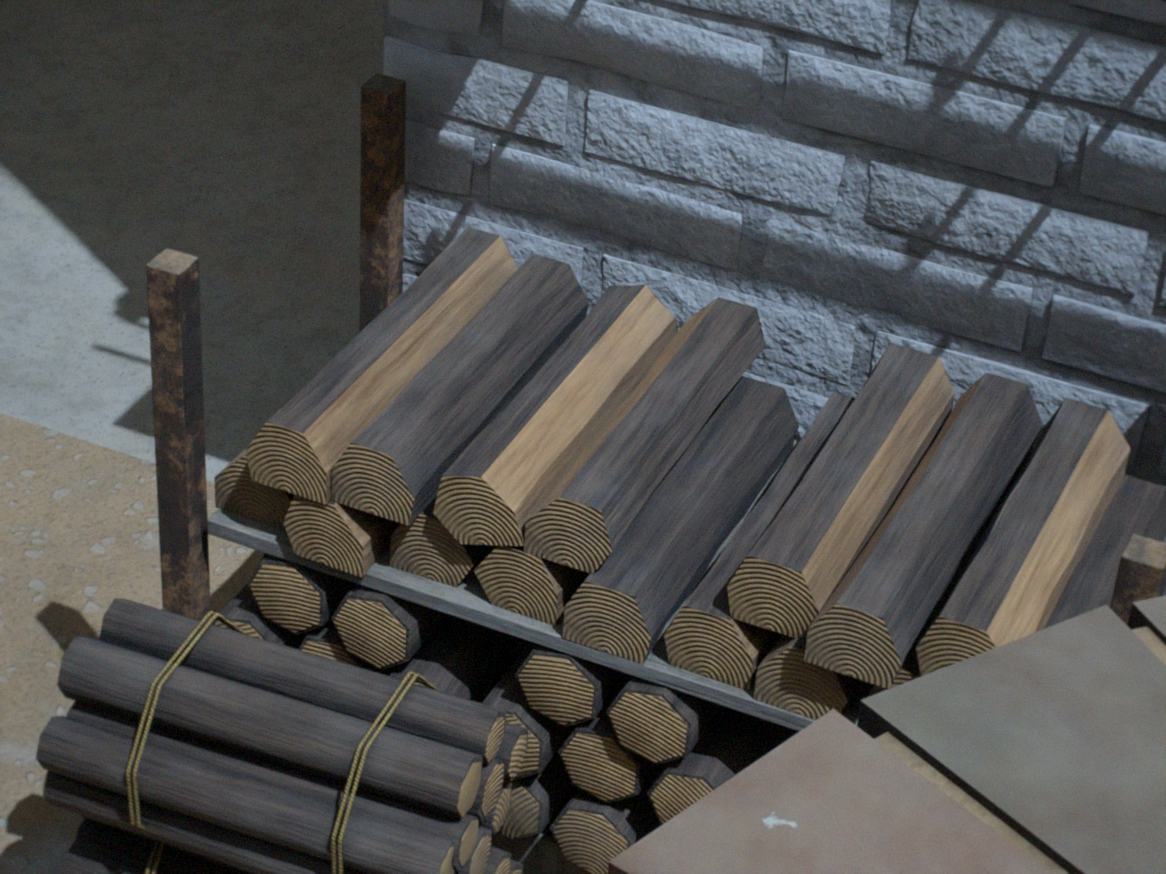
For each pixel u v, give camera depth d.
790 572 2.246
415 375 2.520
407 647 2.455
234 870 2.421
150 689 2.308
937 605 2.322
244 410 3.248
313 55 4.053
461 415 2.449
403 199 2.734
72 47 4.030
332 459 2.394
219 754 2.326
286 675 2.342
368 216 2.725
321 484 2.392
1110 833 1.173
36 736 2.734
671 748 2.377
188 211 3.640
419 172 2.759
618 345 2.553
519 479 2.367
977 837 1.167
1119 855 1.162
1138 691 1.256
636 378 2.558
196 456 2.459
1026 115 2.430
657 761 2.393
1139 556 2.061
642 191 2.654
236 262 3.536
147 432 3.197
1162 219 2.431
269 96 3.934
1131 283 2.473
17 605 2.910
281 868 2.315
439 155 2.737
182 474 2.454
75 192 3.666
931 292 2.572
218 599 2.938
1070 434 2.441
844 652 2.231
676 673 2.344
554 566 2.375
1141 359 2.509
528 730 2.443
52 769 2.356
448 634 2.532
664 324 2.612
